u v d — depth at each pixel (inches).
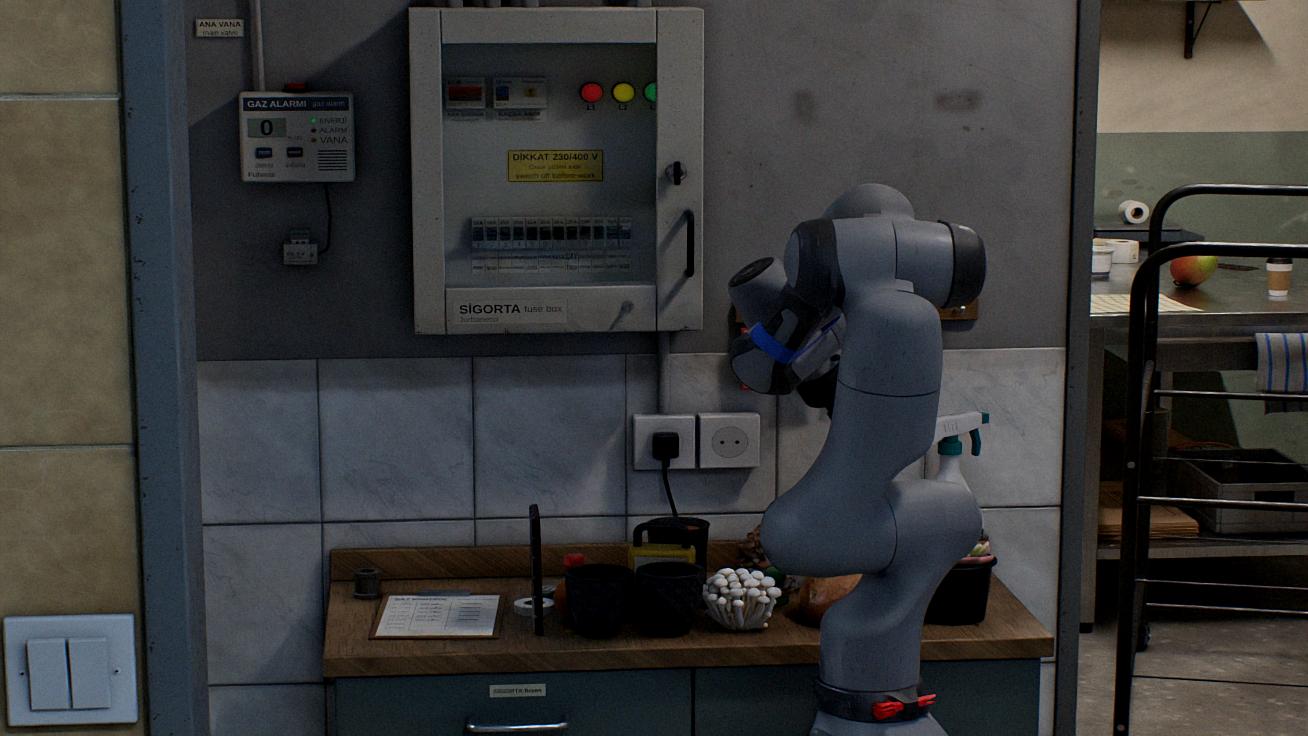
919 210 138.38
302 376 136.84
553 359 138.00
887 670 108.35
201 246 134.97
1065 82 137.76
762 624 128.39
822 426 140.22
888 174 137.82
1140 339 186.09
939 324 105.27
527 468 139.07
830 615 109.49
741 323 138.67
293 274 135.74
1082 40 137.01
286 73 133.60
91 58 64.32
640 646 125.84
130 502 66.70
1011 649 127.51
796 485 107.76
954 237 106.97
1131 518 188.74
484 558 139.10
